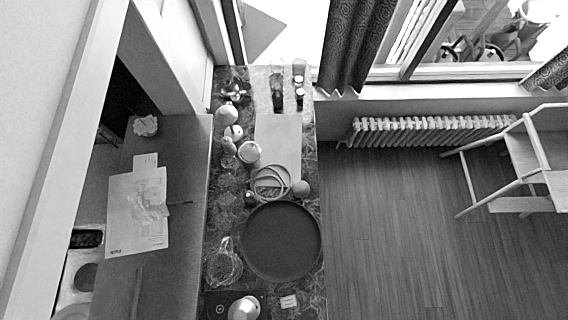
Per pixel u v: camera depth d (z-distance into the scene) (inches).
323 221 81.40
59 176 17.31
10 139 15.01
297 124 51.78
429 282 75.36
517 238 79.27
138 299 35.82
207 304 40.59
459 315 72.50
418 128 74.46
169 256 37.67
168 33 34.32
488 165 87.19
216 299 41.03
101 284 36.49
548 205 70.01
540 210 69.57
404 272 76.31
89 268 41.61
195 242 38.30
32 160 16.30
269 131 51.31
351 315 72.70
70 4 19.47
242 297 41.10
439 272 76.24
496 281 75.32
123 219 39.47
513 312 72.65
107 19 22.45
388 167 87.21
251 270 41.20
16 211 15.27
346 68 61.64
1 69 14.60
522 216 80.14
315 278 42.45
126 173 41.93
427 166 87.22
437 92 70.37
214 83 55.34
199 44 48.83
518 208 69.80
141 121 42.42
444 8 51.17
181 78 39.17
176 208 40.00
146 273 36.93
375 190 84.60
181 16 40.31
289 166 48.83
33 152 16.37
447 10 51.57
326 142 90.44
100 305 35.61
